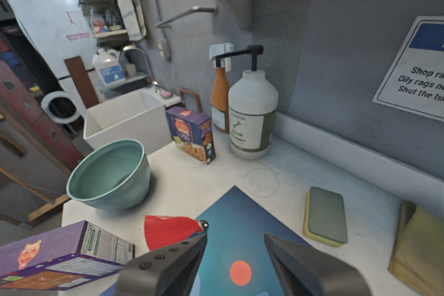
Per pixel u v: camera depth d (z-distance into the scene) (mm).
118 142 306
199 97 710
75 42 1327
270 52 331
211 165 365
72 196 187
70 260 116
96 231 148
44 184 954
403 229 185
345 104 260
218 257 200
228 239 221
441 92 146
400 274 145
